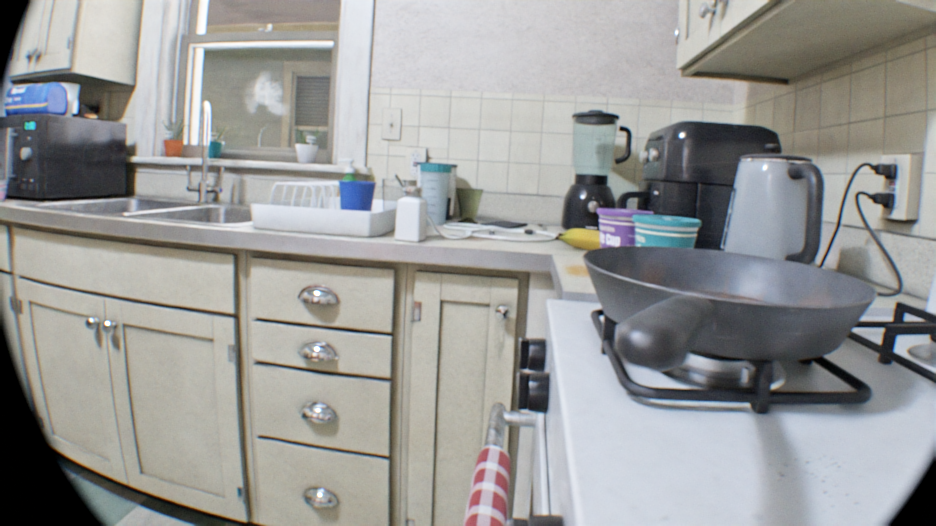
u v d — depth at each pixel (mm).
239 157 1696
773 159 681
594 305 597
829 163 944
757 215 690
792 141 1102
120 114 1662
